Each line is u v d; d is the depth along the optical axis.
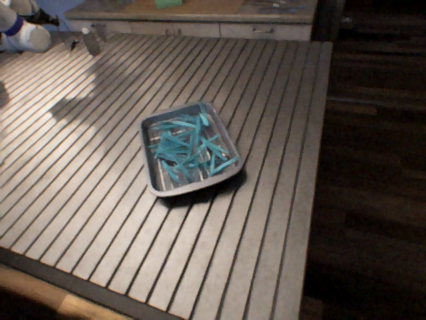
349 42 2.924
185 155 0.851
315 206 1.596
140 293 0.580
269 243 0.625
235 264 0.612
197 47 1.378
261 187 0.736
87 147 0.930
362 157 1.812
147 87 1.161
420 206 1.525
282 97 1.024
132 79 1.223
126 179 0.809
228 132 0.835
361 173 1.724
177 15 1.494
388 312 1.195
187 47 1.391
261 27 1.411
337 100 2.259
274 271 0.581
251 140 0.867
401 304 1.210
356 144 1.898
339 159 1.822
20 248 0.687
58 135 0.995
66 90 1.218
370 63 2.594
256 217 0.675
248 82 1.119
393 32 2.972
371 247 1.397
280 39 1.425
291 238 0.628
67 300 1.378
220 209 0.702
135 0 1.749
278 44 1.305
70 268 0.635
